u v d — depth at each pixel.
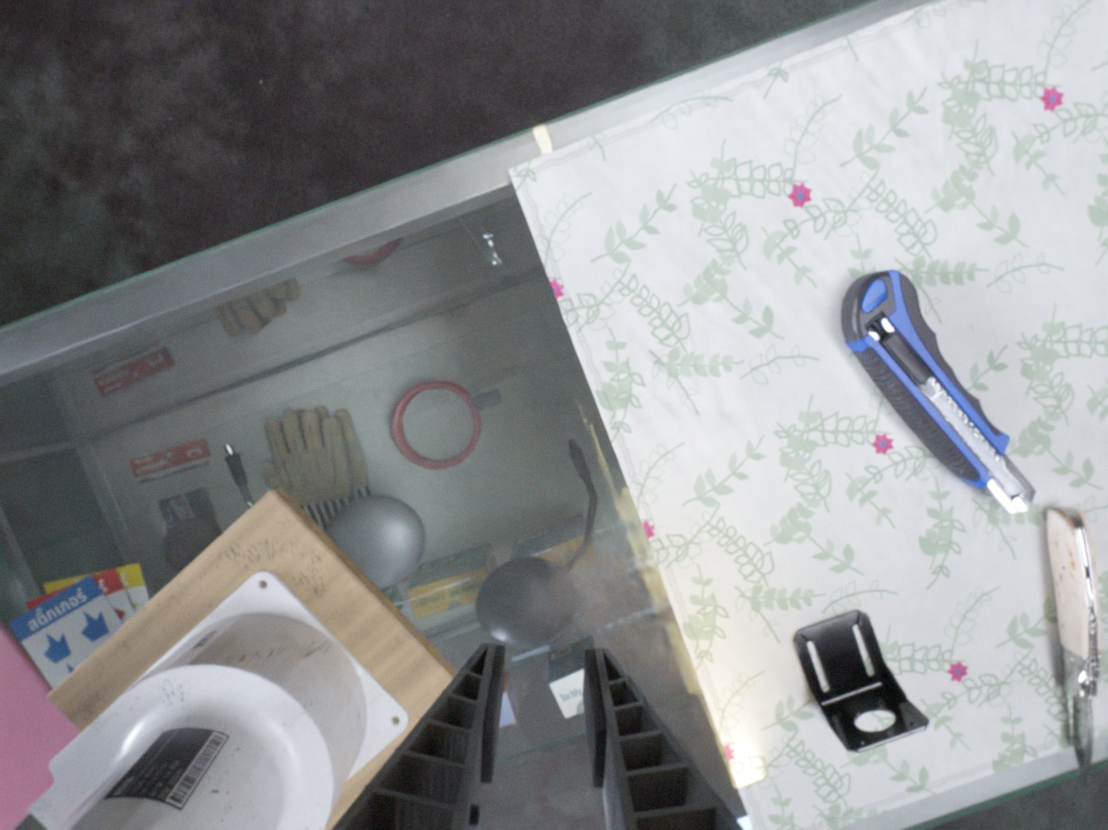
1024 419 0.441
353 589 0.431
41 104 1.331
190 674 0.357
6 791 0.456
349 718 0.399
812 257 0.430
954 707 0.457
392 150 1.345
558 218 0.427
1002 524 0.446
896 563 0.448
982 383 0.438
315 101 1.336
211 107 1.335
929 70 0.421
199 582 0.430
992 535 0.447
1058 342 0.437
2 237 1.352
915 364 0.412
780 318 0.434
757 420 0.439
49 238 1.353
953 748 0.459
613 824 0.105
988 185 0.428
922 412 0.416
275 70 1.330
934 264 0.432
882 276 0.409
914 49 0.420
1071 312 0.435
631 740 0.115
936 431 0.417
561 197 0.426
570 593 0.448
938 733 0.458
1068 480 0.444
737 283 0.431
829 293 0.432
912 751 0.459
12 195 1.345
